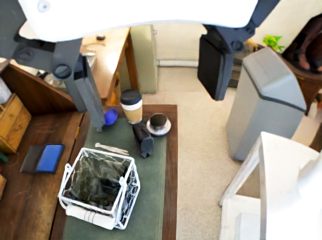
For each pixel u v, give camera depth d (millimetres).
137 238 483
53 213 542
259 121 949
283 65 594
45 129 681
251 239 897
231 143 1339
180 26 1407
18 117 650
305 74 969
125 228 497
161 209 503
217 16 51
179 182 1346
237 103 1142
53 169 586
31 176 605
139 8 50
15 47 66
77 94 105
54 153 609
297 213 493
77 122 667
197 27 1369
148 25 1096
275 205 517
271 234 488
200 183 1321
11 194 591
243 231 920
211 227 1197
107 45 934
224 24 56
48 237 516
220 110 1551
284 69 596
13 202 578
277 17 945
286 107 789
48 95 624
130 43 1178
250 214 946
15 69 502
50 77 736
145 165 560
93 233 503
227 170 1329
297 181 528
